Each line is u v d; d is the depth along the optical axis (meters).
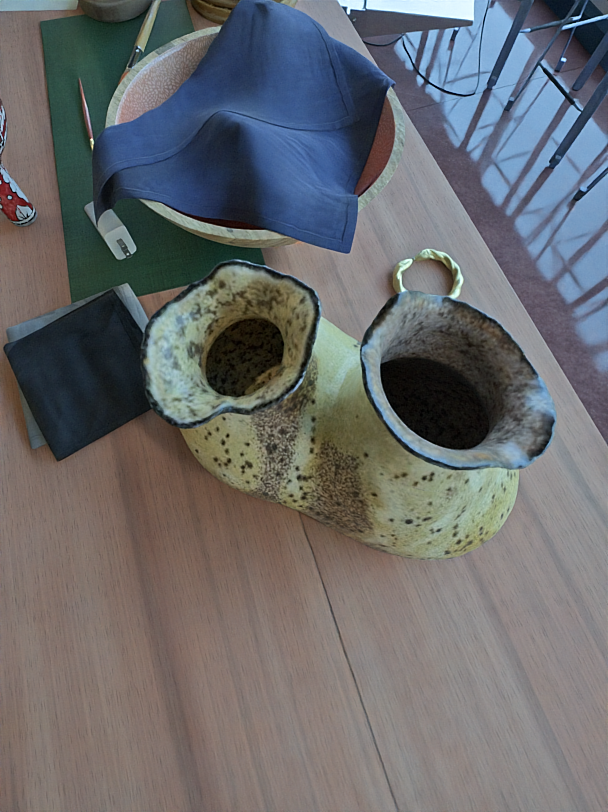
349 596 0.364
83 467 0.401
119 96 0.424
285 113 0.439
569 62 2.179
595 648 0.351
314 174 0.406
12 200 0.463
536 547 0.378
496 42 2.232
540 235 1.803
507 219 1.832
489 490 0.290
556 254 1.770
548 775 0.322
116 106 0.419
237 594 0.364
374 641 0.352
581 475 0.399
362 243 0.490
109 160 0.392
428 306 0.256
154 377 0.231
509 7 2.333
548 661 0.348
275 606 0.361
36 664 0.346
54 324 0.436
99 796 0.318
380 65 2.167
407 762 0.325
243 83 0.434
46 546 0.377
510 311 0.460
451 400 0.395
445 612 0.360
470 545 0.311
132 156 0.395
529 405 0.245
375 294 0.467
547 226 1.819
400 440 0.213
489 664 0.347
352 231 0.376
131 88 0.432
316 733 0.331
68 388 0.415
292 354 0.226
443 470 0.246
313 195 0.386
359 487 0.274
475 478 0.262
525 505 0.390
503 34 2.254
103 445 0.408
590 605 0.362
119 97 0.424
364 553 0.376
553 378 0.433
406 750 0.327
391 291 0.468
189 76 0.473
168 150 0.405
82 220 0.499
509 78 2.137
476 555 0.375
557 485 0.396
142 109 0.445
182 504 0.390
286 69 0.438
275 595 0.364
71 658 0.348
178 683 0.342
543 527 0.383
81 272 0.474
